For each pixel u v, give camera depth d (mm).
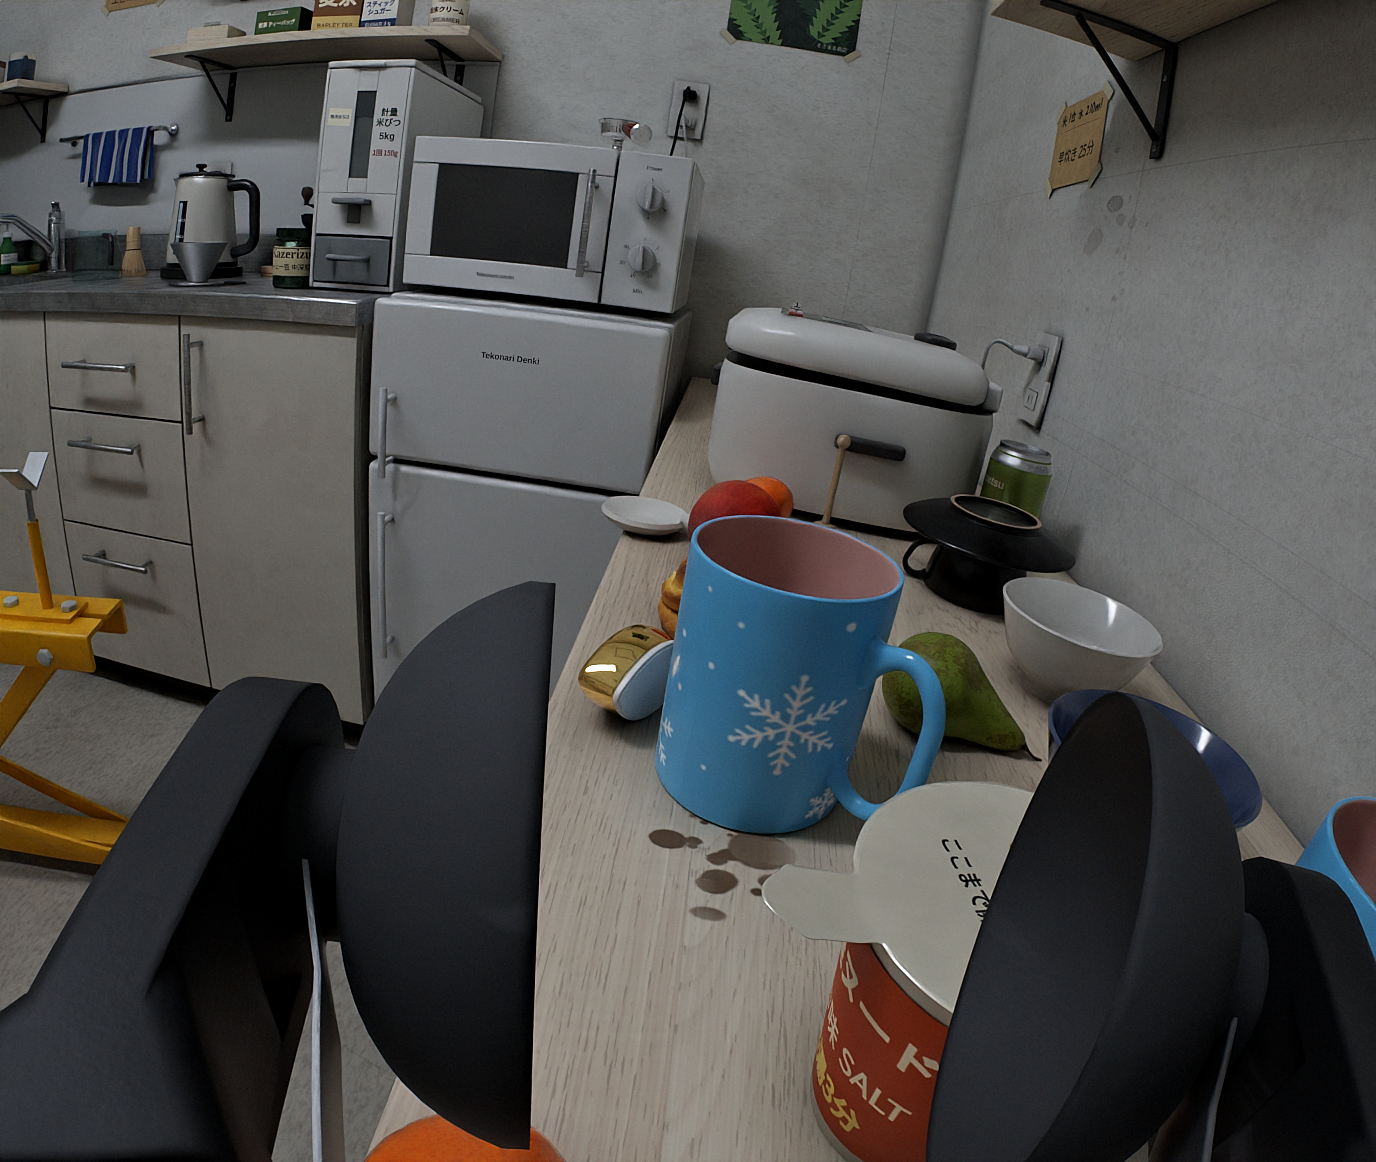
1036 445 895
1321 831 188
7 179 1457
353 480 1163
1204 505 534
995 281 1106
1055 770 64
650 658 387
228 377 1108
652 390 1079
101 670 1449
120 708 1352
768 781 325
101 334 1089
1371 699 332
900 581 321
